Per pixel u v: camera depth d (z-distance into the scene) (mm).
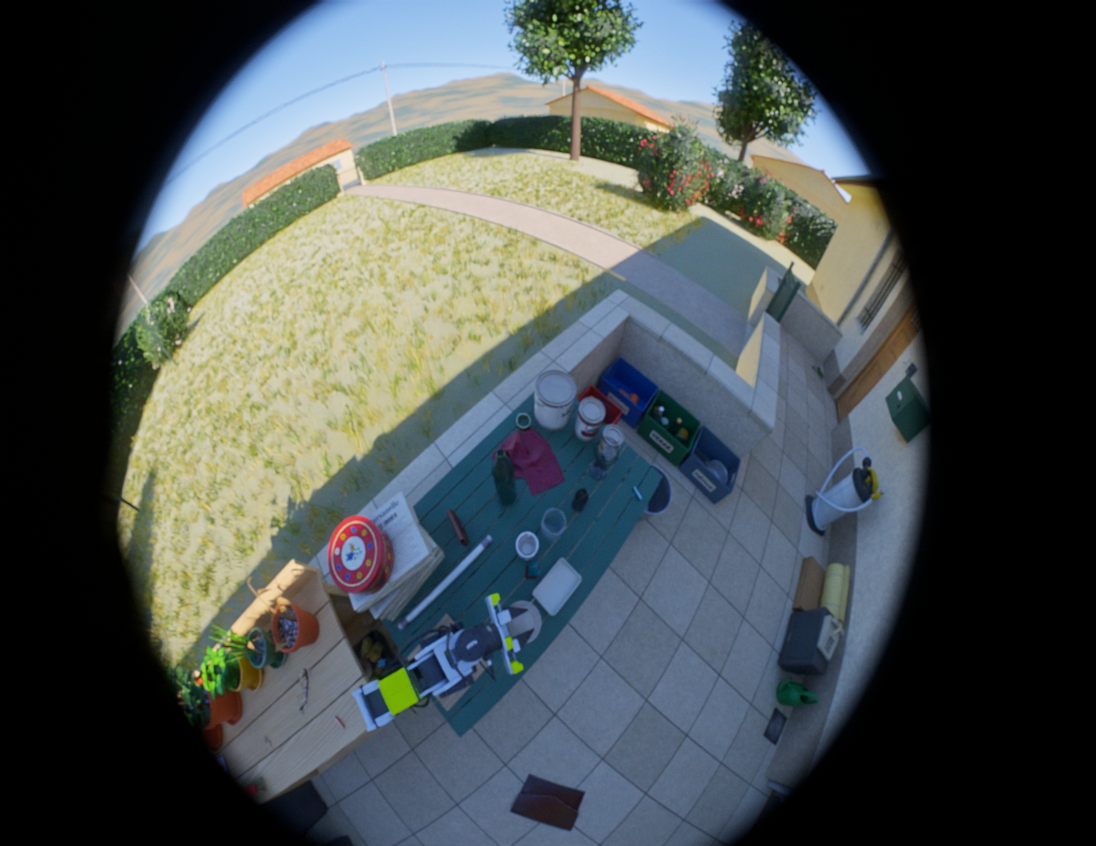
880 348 1214
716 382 1437
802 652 767
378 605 654
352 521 627
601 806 711
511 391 1383
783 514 1468
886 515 676
